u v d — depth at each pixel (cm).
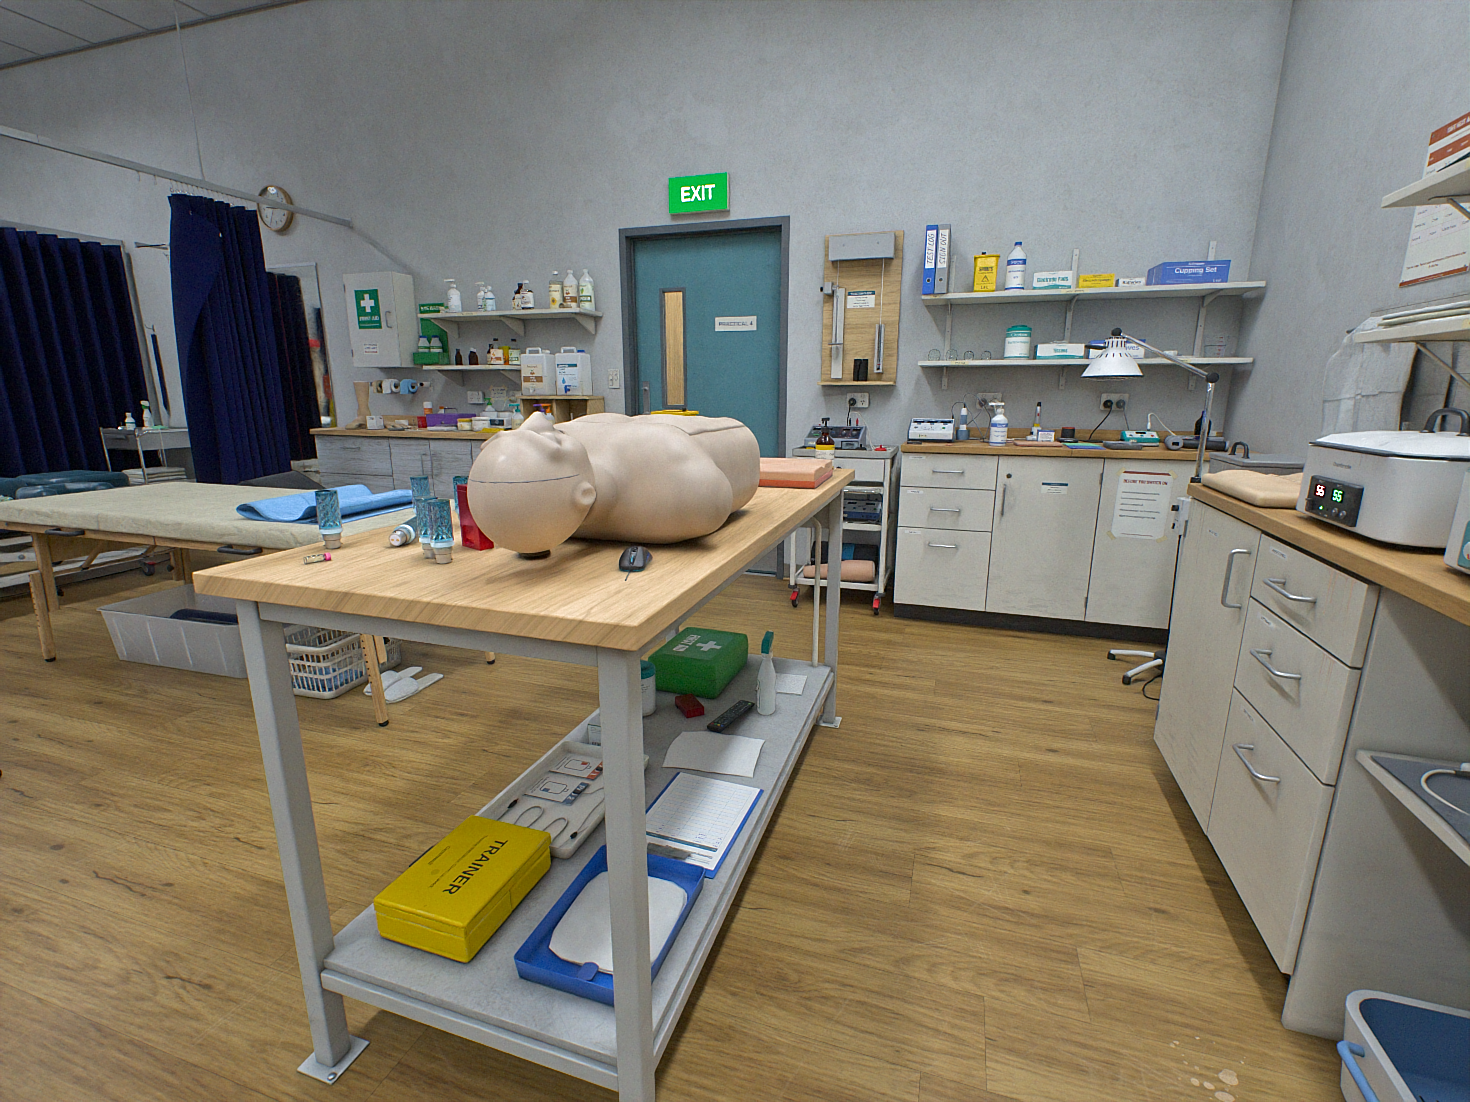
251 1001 130.2
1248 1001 130.7
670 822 148.7
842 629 333.2
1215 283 297.8
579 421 116.4
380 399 487.5
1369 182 222.7
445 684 270.0
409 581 91.5
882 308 367.2
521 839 130.4
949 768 211.0
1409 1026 112.1
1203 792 166.5
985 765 212.7
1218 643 164.3
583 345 428.8
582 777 165.4
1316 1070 117.5
